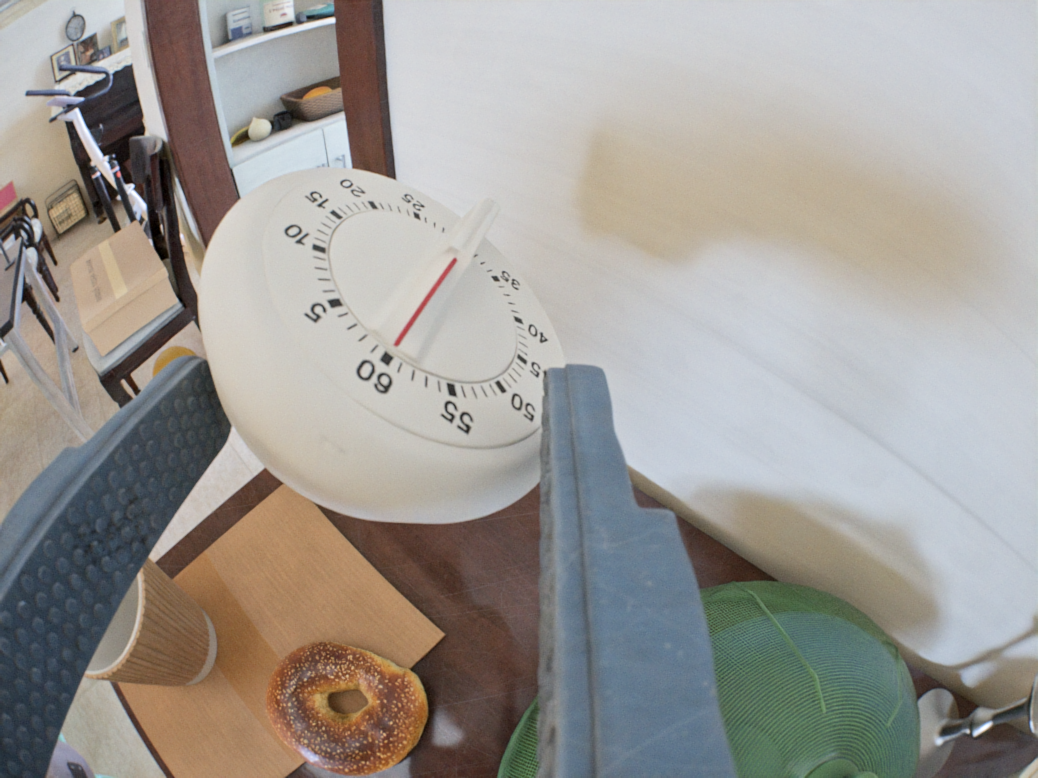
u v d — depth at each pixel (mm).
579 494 59
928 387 167
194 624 224
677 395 299
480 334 110
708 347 260
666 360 289
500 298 126
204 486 1235
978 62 71
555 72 214
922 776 146
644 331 288
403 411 81
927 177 121
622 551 50
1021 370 118
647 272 260
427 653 272
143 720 191
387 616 284
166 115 762
